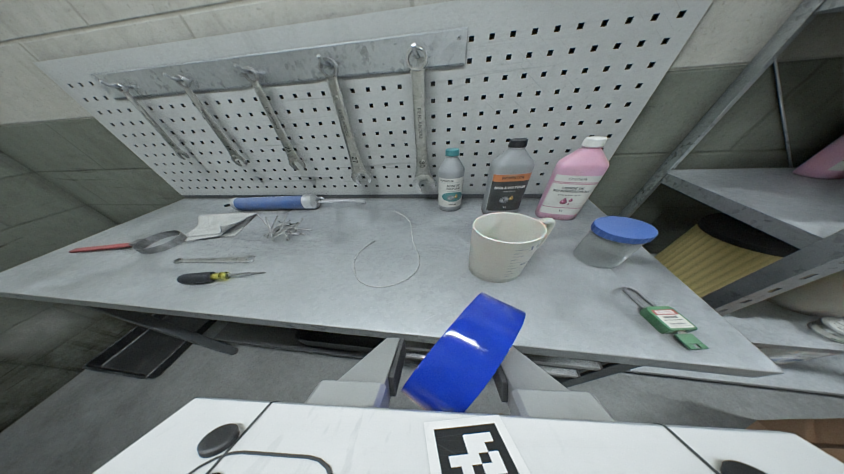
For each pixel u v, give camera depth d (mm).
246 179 787
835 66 406
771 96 449
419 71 452
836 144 451
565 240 501
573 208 537
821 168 469
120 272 516
